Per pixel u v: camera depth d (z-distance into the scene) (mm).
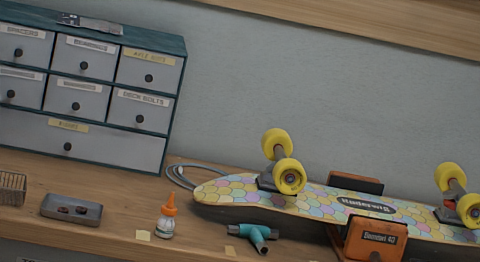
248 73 2788
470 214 2469
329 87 2816
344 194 2585
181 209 2510
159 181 2633
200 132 2818
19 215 2290
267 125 2829
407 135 2869
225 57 2771
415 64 2820
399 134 2866
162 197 2549
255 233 2418
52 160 2602
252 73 2789
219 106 2804
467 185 2921
